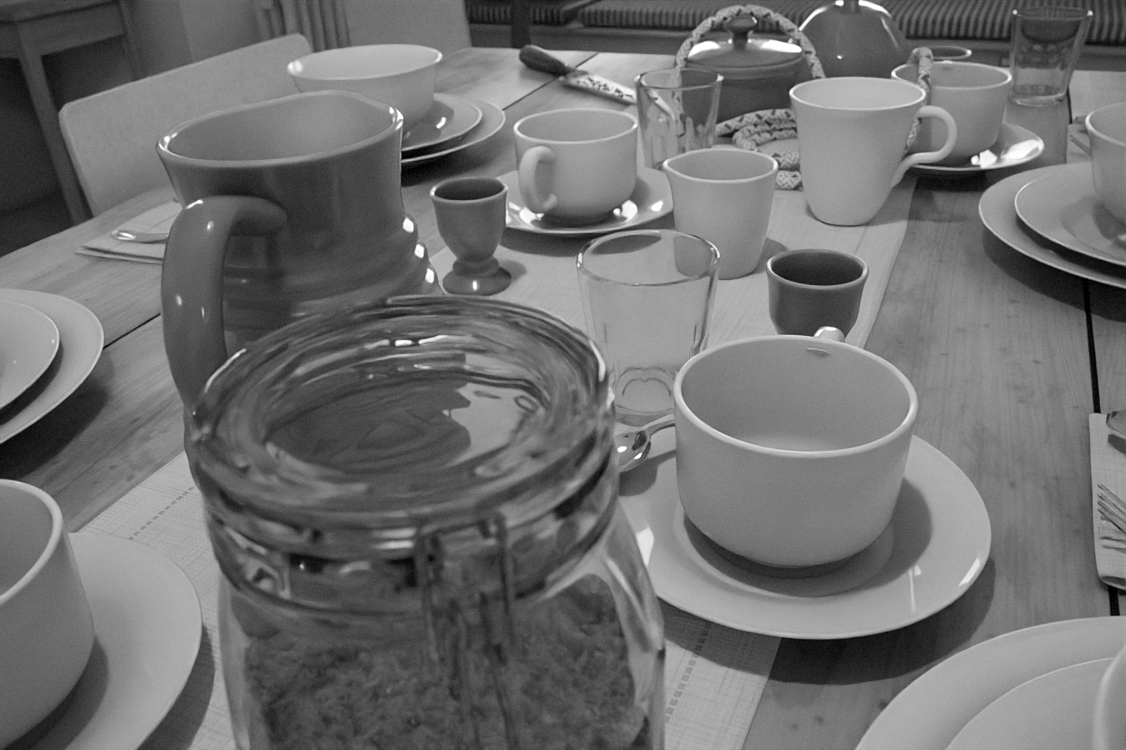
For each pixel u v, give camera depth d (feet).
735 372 1.376
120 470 1.602
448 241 2.063
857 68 3.203
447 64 4.164
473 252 2.068
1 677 0.992
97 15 9.111
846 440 1.381
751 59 2.862
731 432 1.420
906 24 9.082
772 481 1.142
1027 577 1.275
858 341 1.847
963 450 1.529
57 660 1.053
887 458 1.147
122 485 1.564
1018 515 1.385
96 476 1.590
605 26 10.432
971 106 2.486
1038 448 1.523
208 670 1.204
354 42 8.040
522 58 4.008
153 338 2.020
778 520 1.170
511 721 0.654
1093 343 1.813
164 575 1.263
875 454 1.130
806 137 2.261
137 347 1.988
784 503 1.154
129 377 1.878
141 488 1.547
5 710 1.008
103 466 1.615
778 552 1.196
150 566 1.281
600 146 2.238
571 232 2.217
